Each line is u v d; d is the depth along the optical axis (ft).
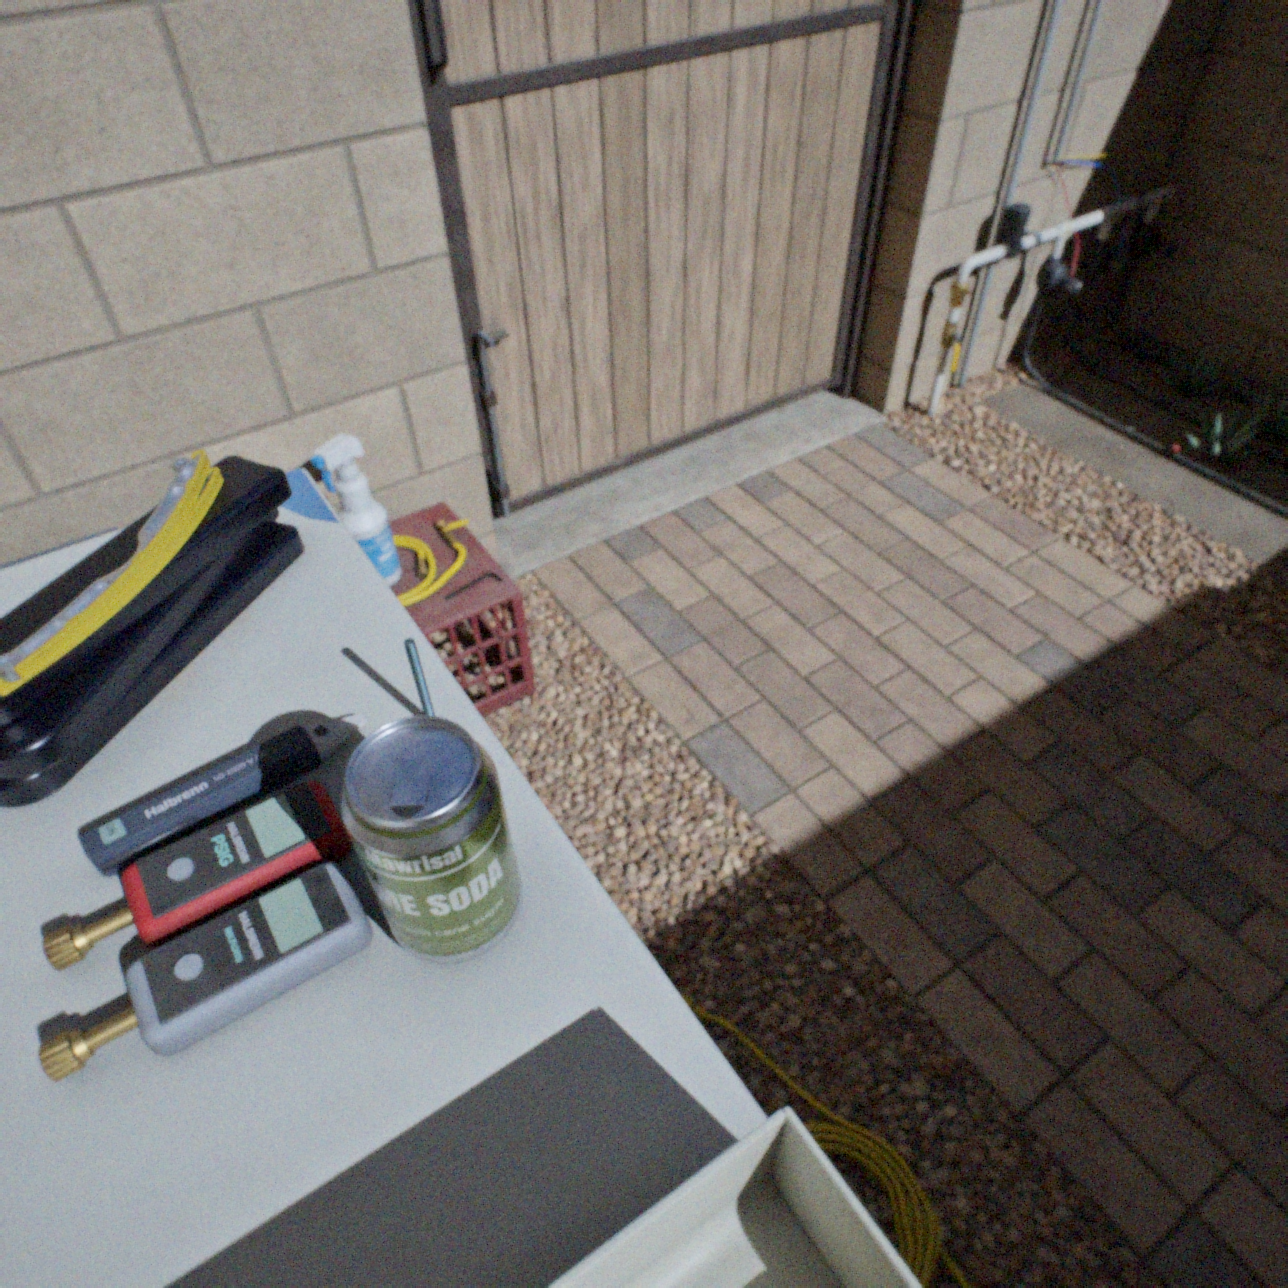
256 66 4.204
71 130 3.971
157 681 1.862
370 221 4.893
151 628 1.825
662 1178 1.247
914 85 6.790
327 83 4.402
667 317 6.962
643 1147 1.275
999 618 6.548
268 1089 1.337
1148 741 5.755
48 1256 1.196
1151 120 8.078
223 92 4.193
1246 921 4.911
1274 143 7.852
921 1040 4.494
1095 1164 4.108
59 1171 1.266
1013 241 7.523
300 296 4.935
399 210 4.943
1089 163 7.864
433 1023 1.400
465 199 5.567
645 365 7.120
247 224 4.575
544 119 5.546
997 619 6.540
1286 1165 4.093
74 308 4.371
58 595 1.778
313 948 1.406
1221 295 8.704
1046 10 6.652
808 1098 4.262
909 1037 4.492
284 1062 1.363
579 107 5.623
